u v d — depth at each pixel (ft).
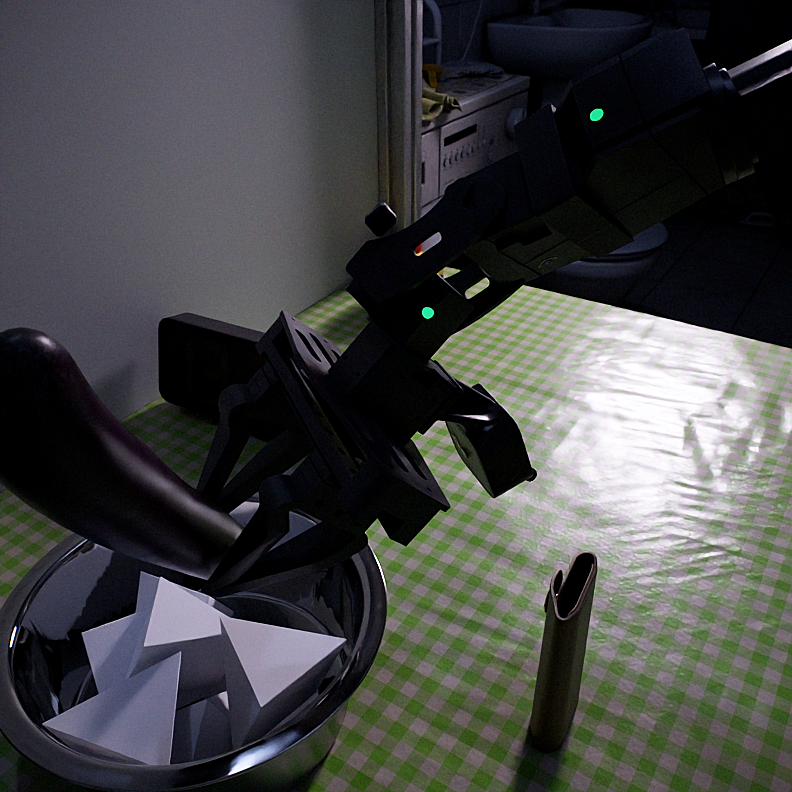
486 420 1.305
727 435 2.315
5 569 1.881
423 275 1.100
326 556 1.164
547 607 1.351
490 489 1.355
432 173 4.457
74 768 1.168
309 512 1.095
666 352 2.739
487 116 4.829
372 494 1.010
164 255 2.372
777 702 1.549
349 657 1.337
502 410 1.319
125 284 2.279
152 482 0.977
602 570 1.857
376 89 3.036
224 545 1.191
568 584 1.378
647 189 1.028
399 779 1.422
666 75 0.928
